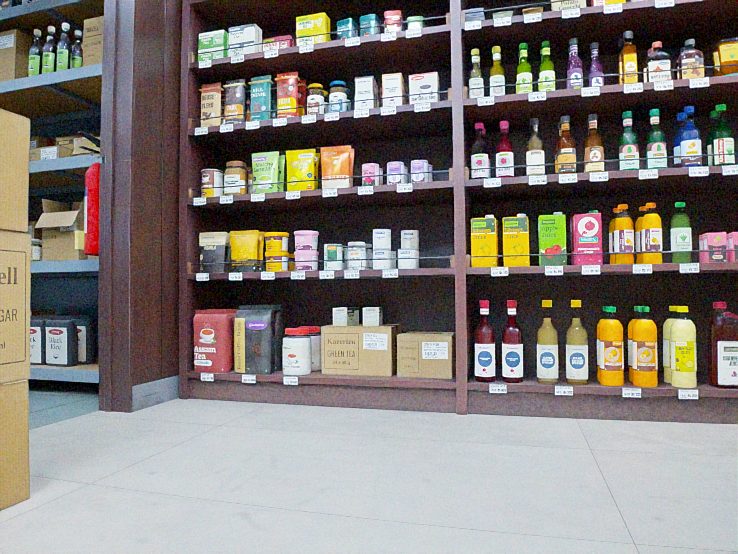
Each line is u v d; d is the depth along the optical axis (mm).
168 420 1901
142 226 2109
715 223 2081
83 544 940
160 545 942
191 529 1010
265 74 2404
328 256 2164
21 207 1143
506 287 2299
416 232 2167
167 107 2269
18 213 1136
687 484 1206
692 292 2099
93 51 2439
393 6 2380
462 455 1471
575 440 1598
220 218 2568
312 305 2542
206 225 2449
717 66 1761
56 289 2986
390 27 2117
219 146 2513
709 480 1226
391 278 2440
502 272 1934
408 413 1998
